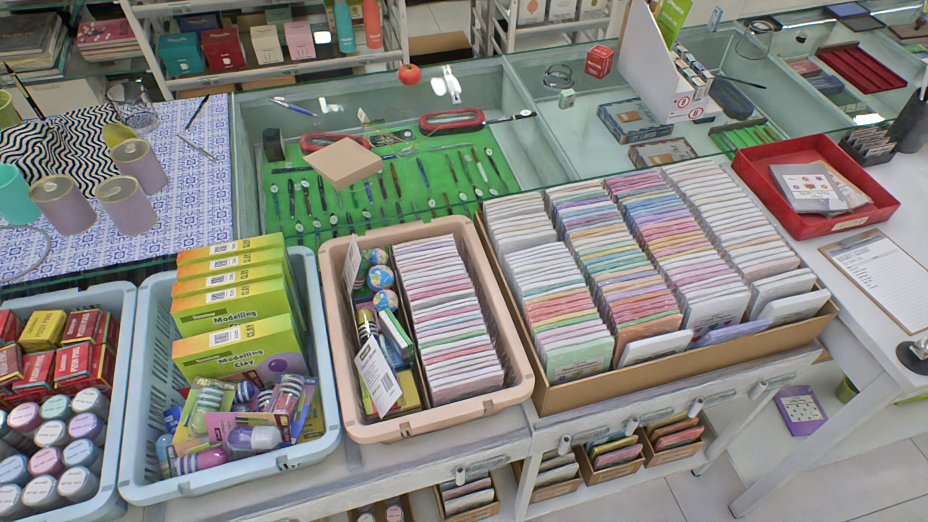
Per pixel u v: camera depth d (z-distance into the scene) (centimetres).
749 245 113.8
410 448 103.4
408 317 116.6
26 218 113.1
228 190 121.3
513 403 95.1
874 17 173.1
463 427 106.1
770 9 341.6
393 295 106.2
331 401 92.9
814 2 347.4
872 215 119.1
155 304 107.0
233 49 213.7
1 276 105.5
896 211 125.2
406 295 109.0
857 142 134.8
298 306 111.8
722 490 169.3
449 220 119.7
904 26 165.9
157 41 220.9
